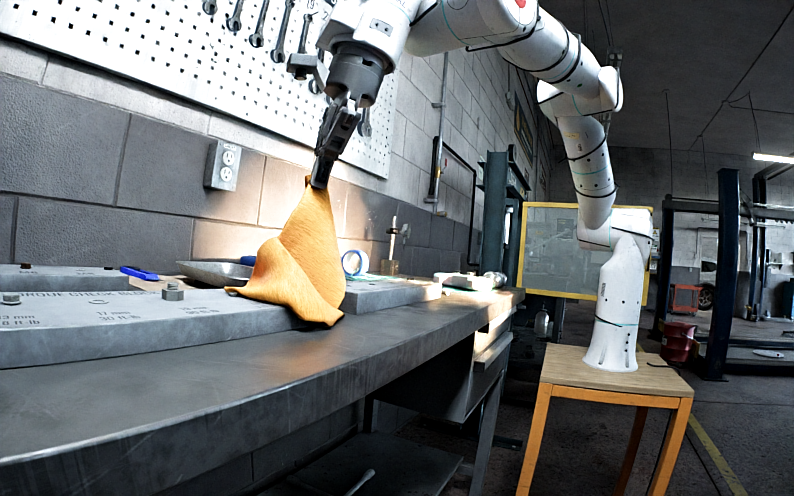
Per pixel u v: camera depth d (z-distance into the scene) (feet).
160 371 0.626
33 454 0.259
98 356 0.590
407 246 5.799
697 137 21.973
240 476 2.865
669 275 16.163
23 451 0.252
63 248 1.588
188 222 2.427
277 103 3.022
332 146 1.383
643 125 22.727
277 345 0.969
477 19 1.330
